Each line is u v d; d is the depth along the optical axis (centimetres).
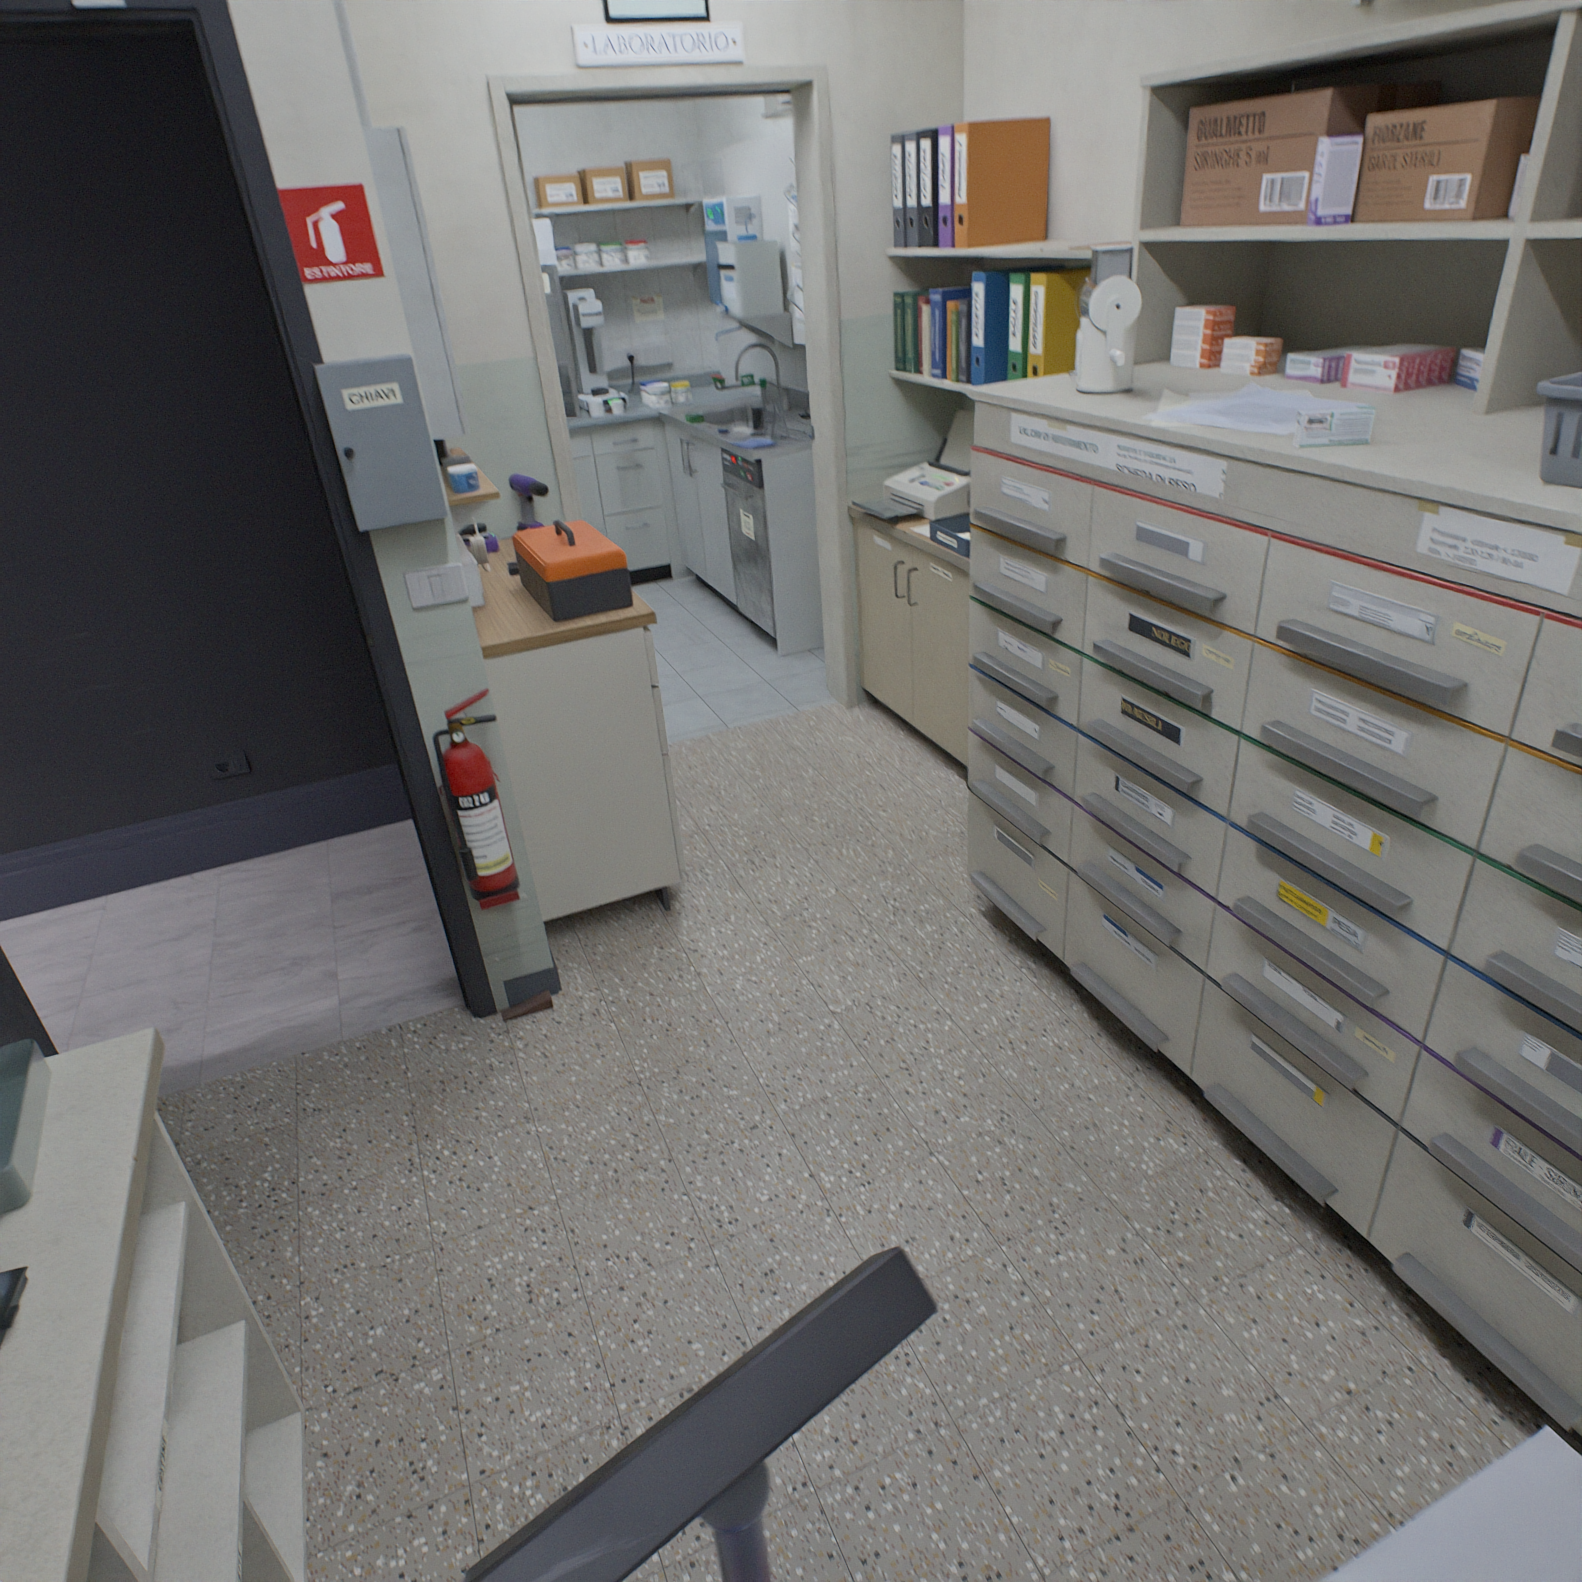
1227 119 211.3
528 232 307.4
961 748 355.2
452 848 248.8
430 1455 175.3
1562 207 161.2
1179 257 239.1
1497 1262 161.6
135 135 265.0
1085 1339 185.0
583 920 306.7
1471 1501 88.8
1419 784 153.1
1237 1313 187.2
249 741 336.7
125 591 305.7
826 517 393.3
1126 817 218.5
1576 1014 136.4
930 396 380.4
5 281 266.7
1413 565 145.6
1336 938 175.2
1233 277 247.0
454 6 279.5
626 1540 31.8
